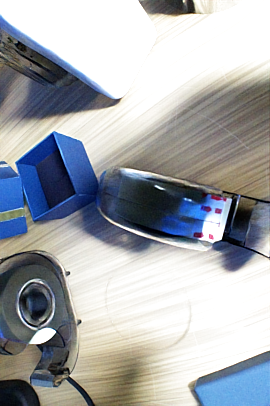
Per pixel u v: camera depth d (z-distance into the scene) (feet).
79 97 0.637
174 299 0.517
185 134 0.512
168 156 0.527
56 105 0.672
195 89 0.504
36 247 0.697
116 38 0.430
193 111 0.505
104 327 0.592
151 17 0.549
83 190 0.531
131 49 0.479
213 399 0.436
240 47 0.460
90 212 0.616
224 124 0.478
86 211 0.621
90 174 0.589
